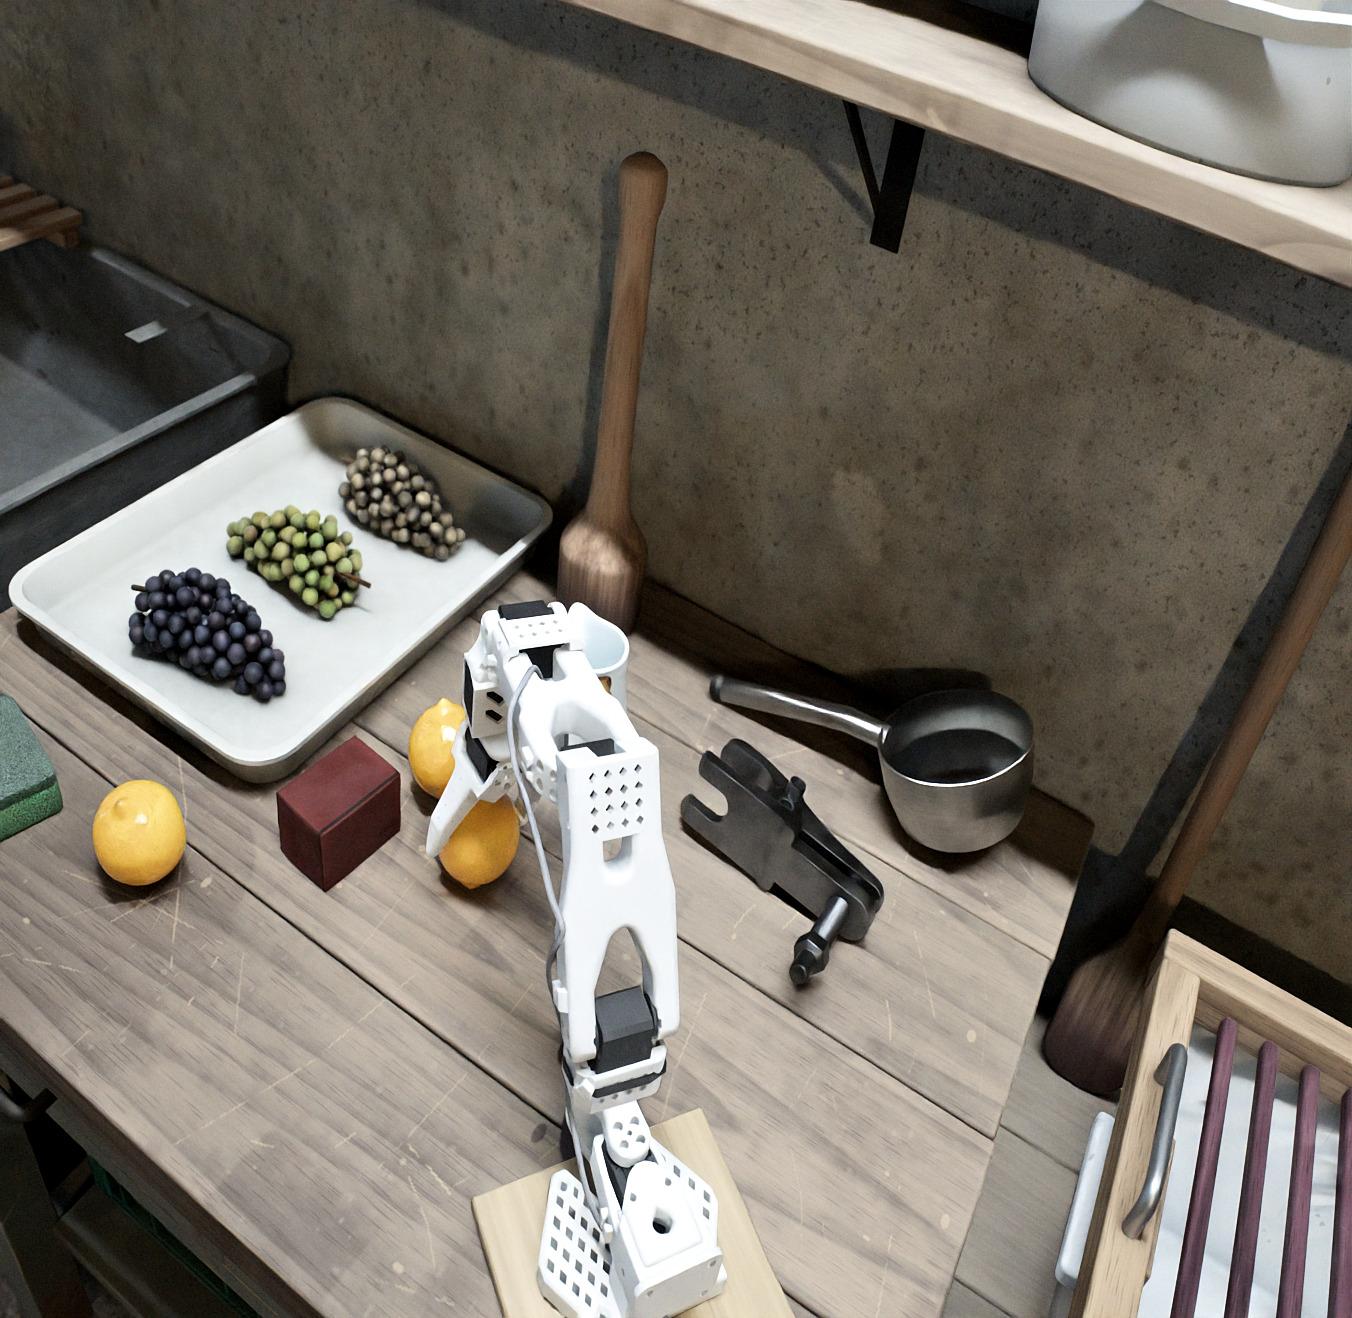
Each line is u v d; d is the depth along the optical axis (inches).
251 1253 23.96
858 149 28.67
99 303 51.85
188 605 35.01
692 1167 26.43
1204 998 31.71
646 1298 21.72
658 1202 22.68
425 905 31.13
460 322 43.93
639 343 35.13
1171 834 37.13
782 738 38.39
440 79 39.68
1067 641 36.23
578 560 38.39
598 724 24.41
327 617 38.45
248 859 31.24
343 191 44.24
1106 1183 27.21
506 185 40.13
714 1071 28.87
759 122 34.34
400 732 35.72
